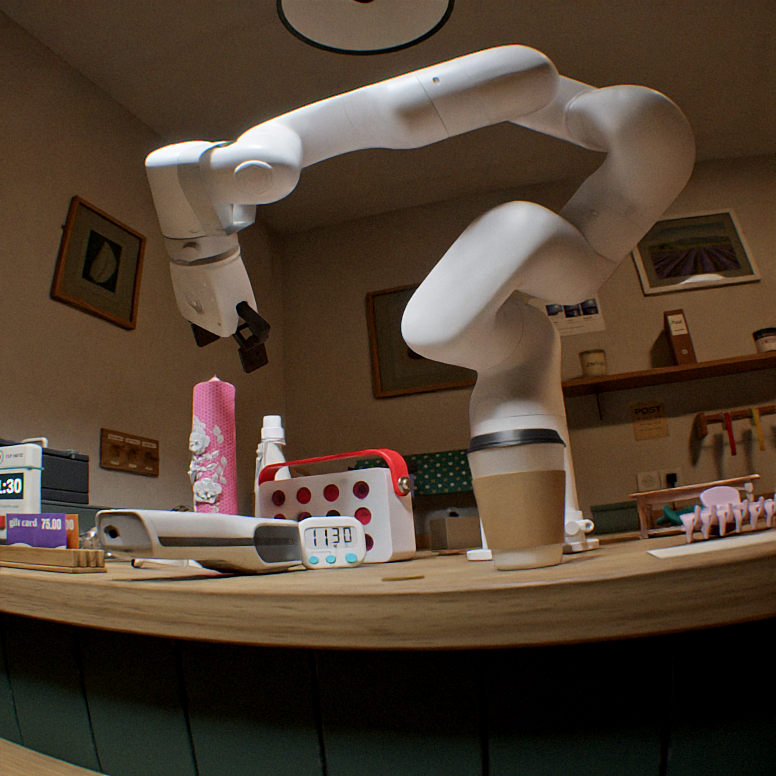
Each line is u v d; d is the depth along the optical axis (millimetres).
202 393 784
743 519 419
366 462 2360
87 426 1596
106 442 1634
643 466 2150
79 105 1691
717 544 338
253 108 2040
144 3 1428
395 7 981
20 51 1412
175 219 572
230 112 2048
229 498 745
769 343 1944
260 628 316
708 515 423
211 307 642
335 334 2760
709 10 1469
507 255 522
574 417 2298
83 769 346
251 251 2709
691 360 2018
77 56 1609
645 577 260
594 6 1528
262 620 317
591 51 1758
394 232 2826
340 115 582
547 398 586
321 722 317
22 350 1416
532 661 290
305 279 2910
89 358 1654
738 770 225
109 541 382
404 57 1813
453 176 2591
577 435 2273
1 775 299
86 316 1667
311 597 312
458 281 552
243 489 2281
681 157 486
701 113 2064
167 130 2108
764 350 1955
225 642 321
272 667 336
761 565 242
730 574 246
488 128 2240
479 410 601
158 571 539
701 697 251
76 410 1567
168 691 352
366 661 320
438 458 2264
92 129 1754
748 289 2191
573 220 561
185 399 2062
